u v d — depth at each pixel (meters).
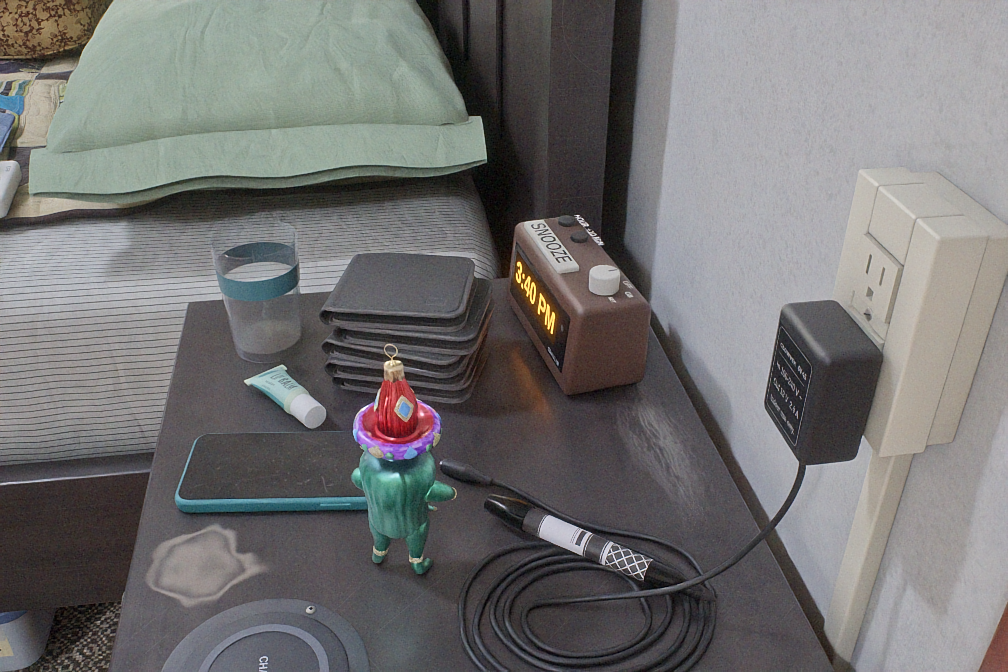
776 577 0.595
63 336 0.951
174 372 0.777
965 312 0.415
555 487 0.664
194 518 0.636
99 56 1.028
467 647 0.544
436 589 0.586
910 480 0.502
